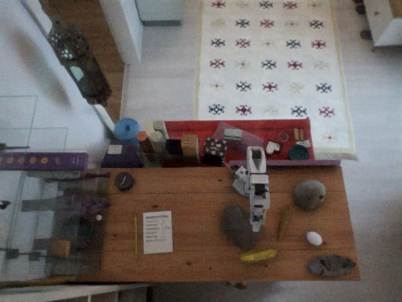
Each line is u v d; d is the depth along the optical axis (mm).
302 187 1114
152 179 1226
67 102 1303
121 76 2668
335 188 1197
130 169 1242
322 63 2666
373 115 2487
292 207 1175
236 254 1120
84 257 1114
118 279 1099
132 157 1602
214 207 1182
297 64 2668
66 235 1140
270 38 2771
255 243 1132
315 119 2481
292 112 2507
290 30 2797
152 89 2616
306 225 1151
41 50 1101
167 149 1243
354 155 2372
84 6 2953
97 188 1218
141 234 1152
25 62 1002
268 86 2597
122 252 1131
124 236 1151
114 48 2774
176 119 2512
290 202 1182
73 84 1365
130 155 1604
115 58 2735
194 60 2710
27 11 1017
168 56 2731
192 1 2947
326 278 1086
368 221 2197
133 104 2569
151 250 1128
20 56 975
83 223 1154
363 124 2462
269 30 2802
